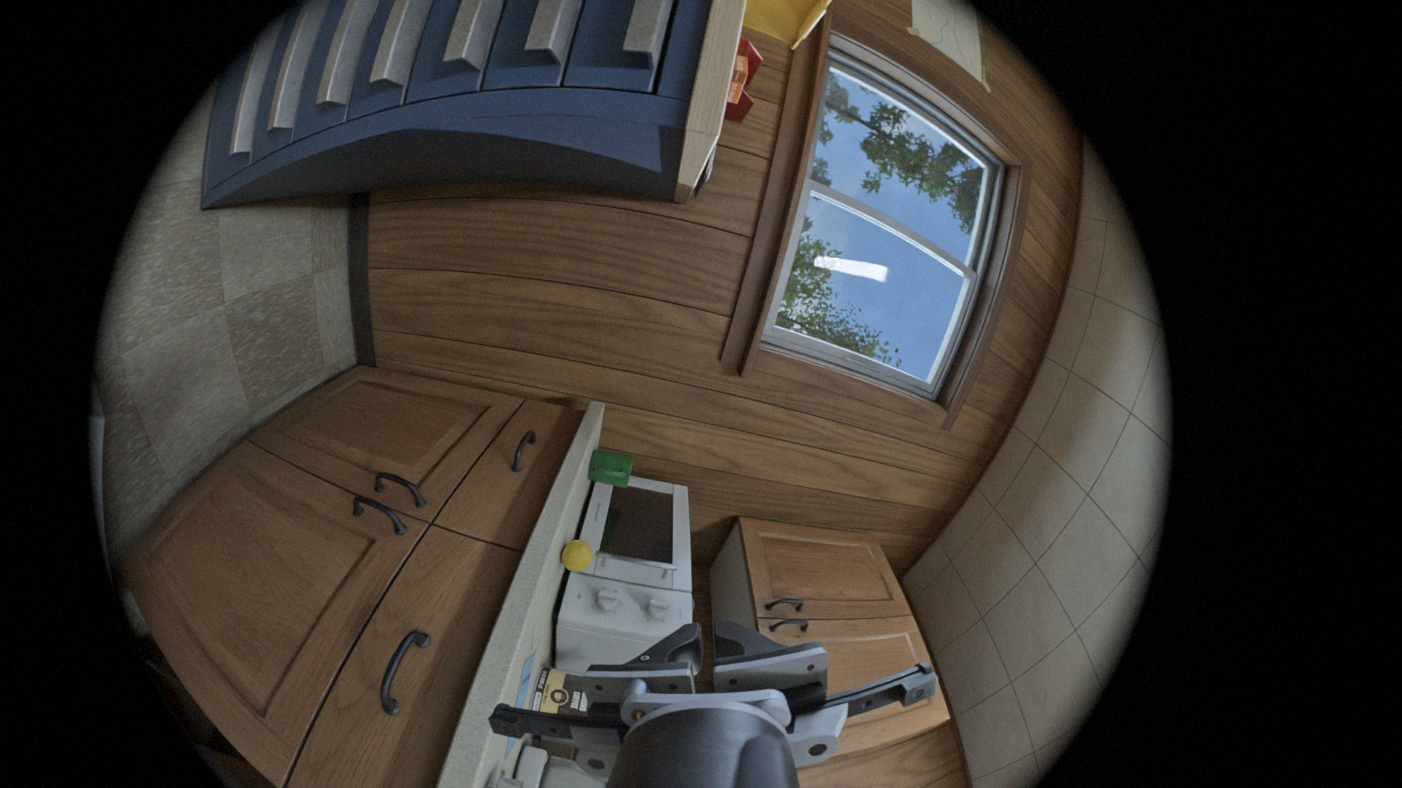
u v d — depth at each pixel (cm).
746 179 61.1
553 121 23.6
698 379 87.2
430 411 72.7
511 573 43.3
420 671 27.9
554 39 15.8
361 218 69.0
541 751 40.3
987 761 32.4
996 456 84.3
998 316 61.6
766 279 71.2
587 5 15.1
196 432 35.2
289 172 25.3
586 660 64.6
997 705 44.0
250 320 47.0
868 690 8.0
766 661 9.8
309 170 28.1
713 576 114.9
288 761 11.2
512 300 81.0
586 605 58.1
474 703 25.0
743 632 14.5
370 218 69.5
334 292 74.6
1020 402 73.3
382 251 74.8
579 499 70.1
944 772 41.5
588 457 71.5
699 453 98.6
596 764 7.9
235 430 47.8
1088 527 36.1
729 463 99.4
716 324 79.5
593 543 71.5
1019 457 72.5
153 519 21.0
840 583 85.9
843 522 107.9
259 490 38.9
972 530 89.4
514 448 67.5
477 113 21.5
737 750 5.6
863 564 93.5
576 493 62.4
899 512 103.7
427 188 65.9
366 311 84.2
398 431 63.8
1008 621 57.4
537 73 19.5
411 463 56.9
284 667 20.3
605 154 35.0
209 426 39.2
